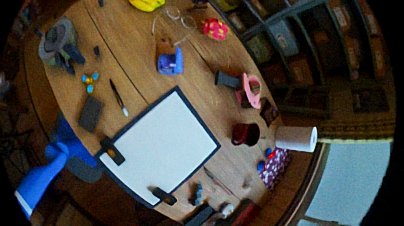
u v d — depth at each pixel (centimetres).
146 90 38.1
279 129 63.5
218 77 43.8
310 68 104.3
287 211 46.6
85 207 67.1
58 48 17.8
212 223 45.1
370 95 30.5
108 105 33.0
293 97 125.9
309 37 79.1
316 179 54.6
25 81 41.3
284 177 70.1
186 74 43.8
